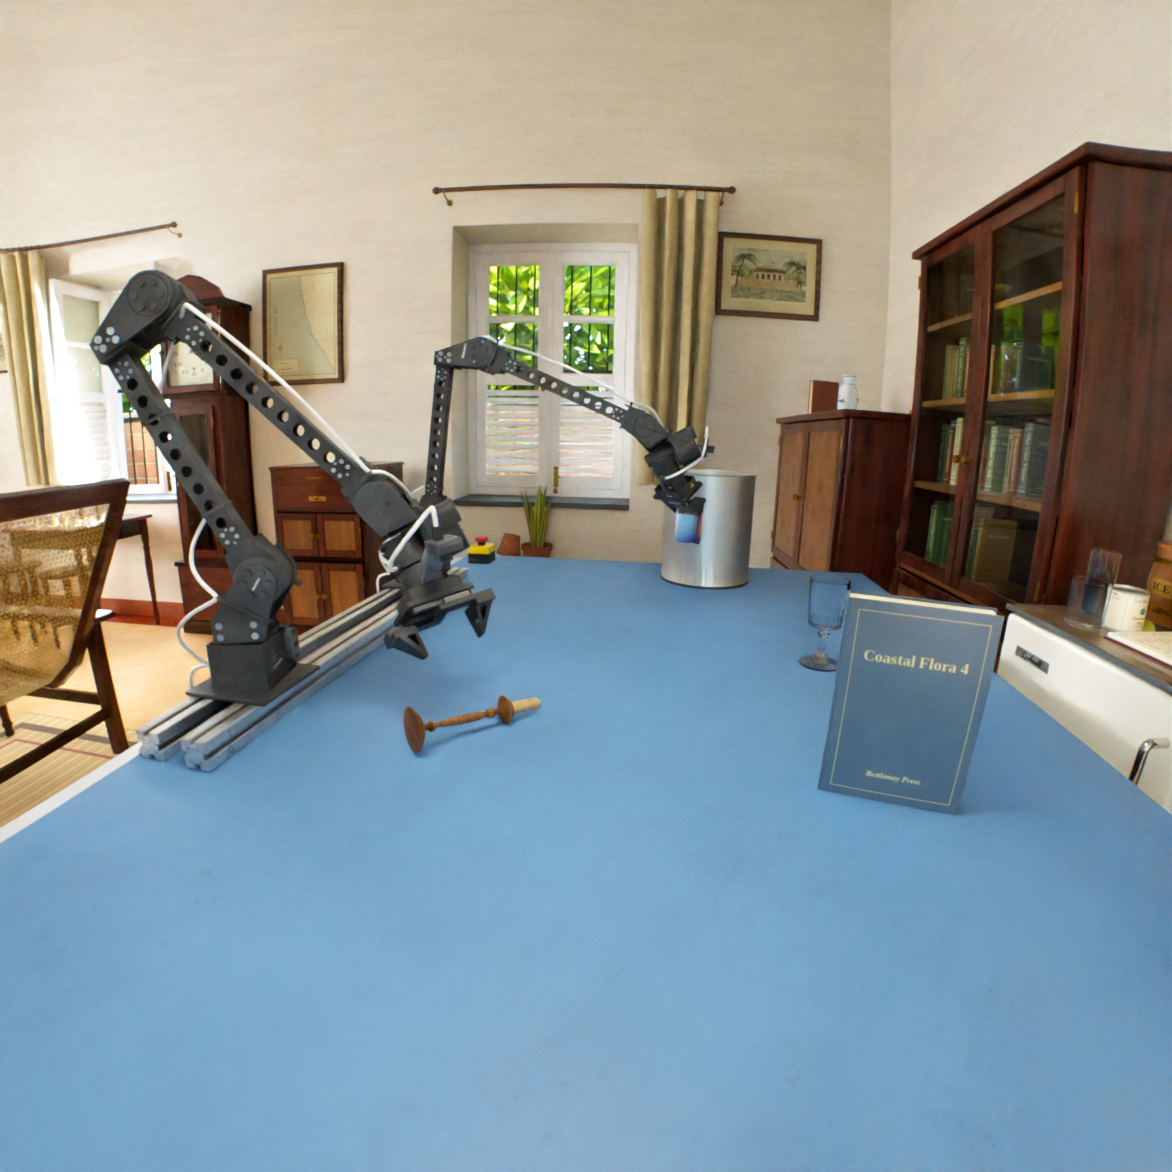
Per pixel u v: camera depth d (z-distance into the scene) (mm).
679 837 564
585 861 526
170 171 2781
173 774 605
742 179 2733
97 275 3023
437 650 1050
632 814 600
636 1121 290
